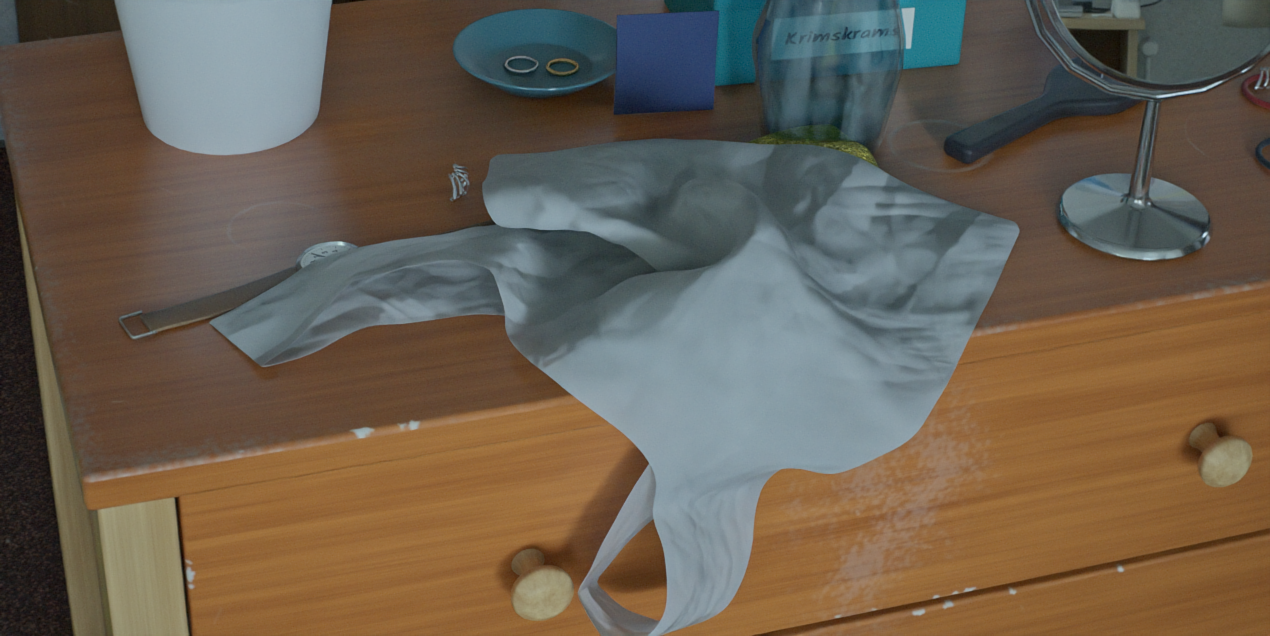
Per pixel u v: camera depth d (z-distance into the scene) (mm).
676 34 1388
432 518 1201
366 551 1200
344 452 1145
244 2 1292
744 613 1309
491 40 1468
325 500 1174
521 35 1478
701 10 1454
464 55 1439
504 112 1411
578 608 1267
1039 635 1398
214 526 1160
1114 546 1377
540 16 1485
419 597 1227
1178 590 1418
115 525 1137
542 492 1215
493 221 1303
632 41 1385
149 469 1115
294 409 1156
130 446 1126
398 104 1416
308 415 1152
